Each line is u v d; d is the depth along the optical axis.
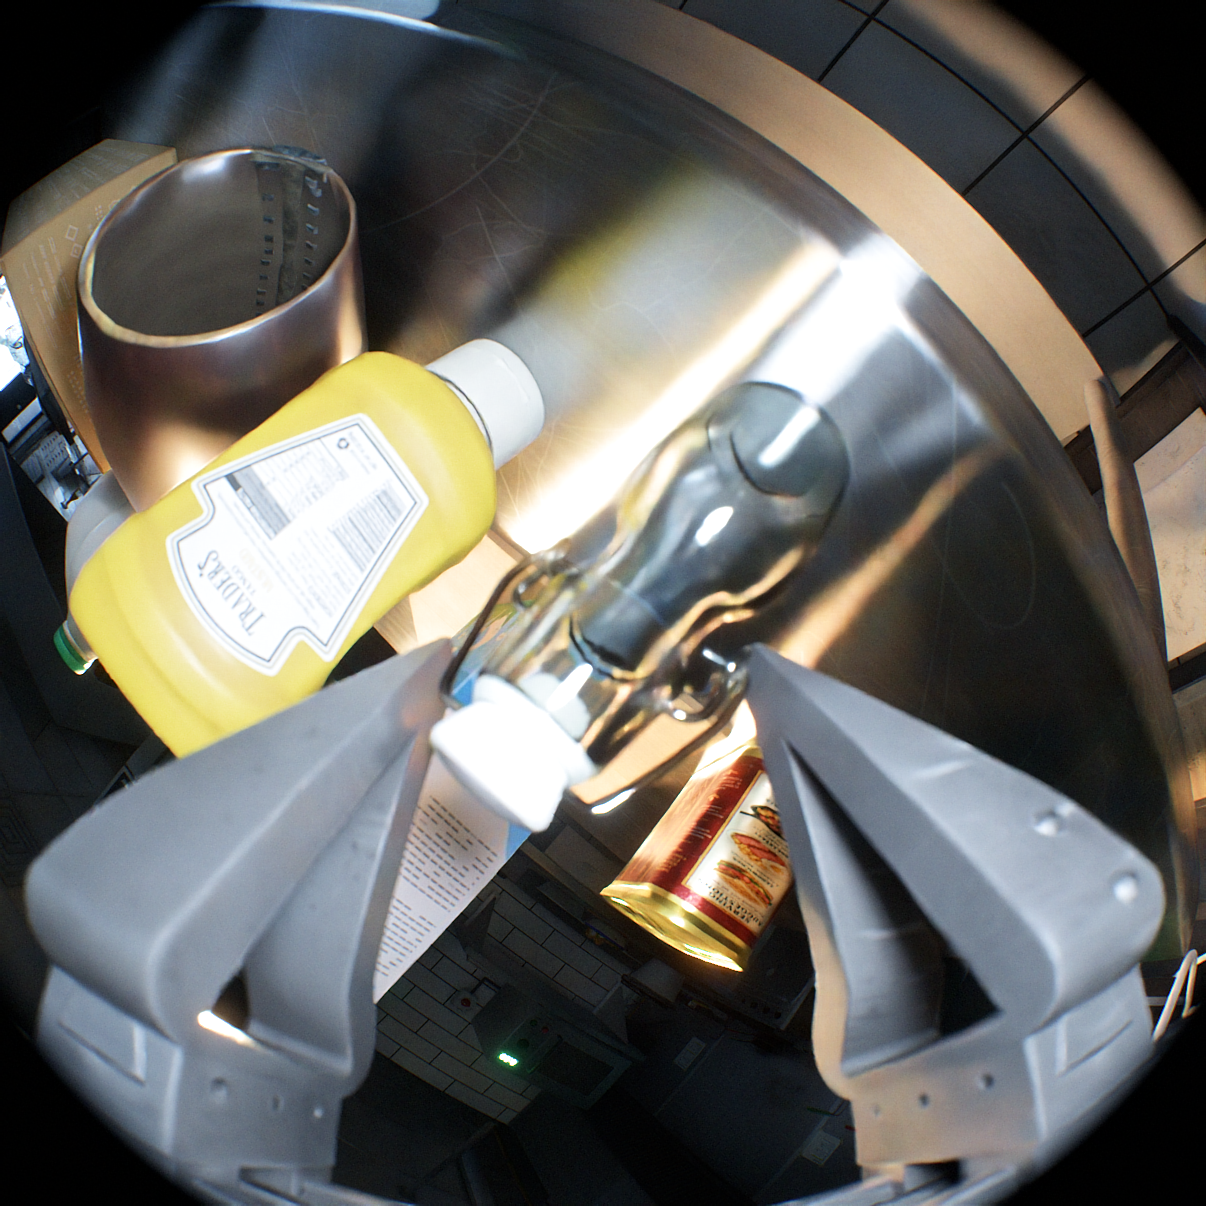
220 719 0.102
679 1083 3.099
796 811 0.075
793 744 0.078
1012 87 0.316
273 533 0.114
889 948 0.057
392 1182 1.385
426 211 0.131
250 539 0.110
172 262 0.128
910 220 0.490
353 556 0.126
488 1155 2.275
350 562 0.126
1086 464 0.571
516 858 1.726
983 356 0.093
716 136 0.084
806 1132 1.960
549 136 0.093
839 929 0.060
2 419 2.900
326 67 0.097
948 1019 1.526
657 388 0.134
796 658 0.171
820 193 0.091
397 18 0.076
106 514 0.269
